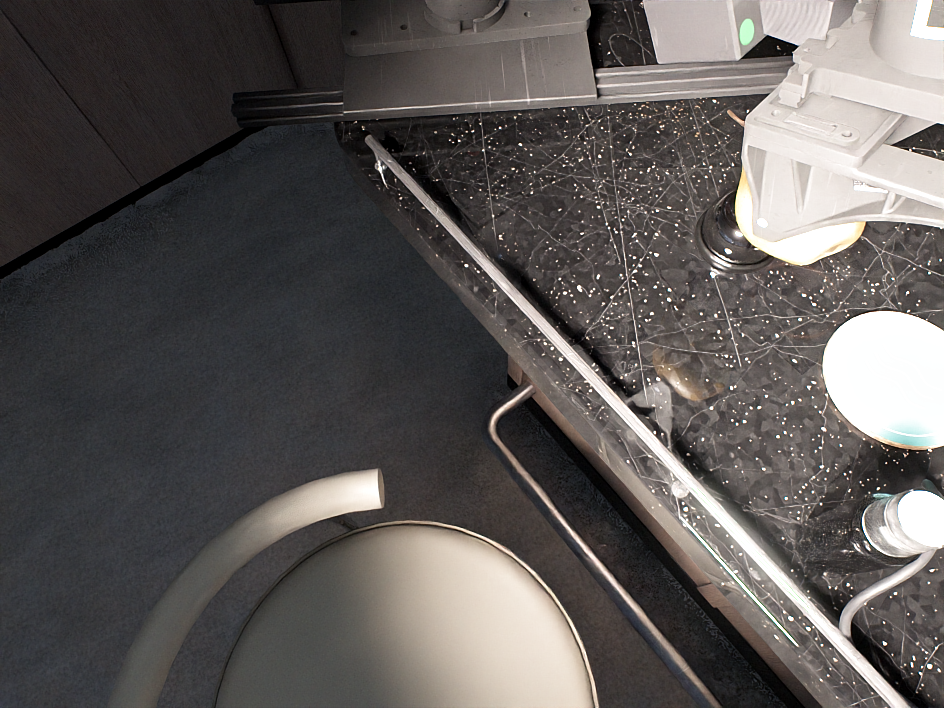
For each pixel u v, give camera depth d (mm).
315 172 1772
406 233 504
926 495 289
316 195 1740
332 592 619
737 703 1216
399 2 524
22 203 1537
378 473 530
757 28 280
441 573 623
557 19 509
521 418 1461
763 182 307
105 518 1404
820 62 253
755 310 439
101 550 1377
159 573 1353
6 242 1584
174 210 1737
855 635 356
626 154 498
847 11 270
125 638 1303
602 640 1268
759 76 499
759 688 1224
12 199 1514
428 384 1504
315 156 1795
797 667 368
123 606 1329
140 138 1606
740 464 397
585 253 463
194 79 1582
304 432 1467
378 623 601
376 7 522
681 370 423
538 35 514
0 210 1516
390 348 1545
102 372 1548
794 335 430
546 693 578
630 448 403
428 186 492
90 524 1400
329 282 1627
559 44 512
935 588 364
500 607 609
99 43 1384
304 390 1509
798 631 358
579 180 489
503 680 579
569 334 437
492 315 449
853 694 344
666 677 1238
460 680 579
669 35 298
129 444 1472
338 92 509
